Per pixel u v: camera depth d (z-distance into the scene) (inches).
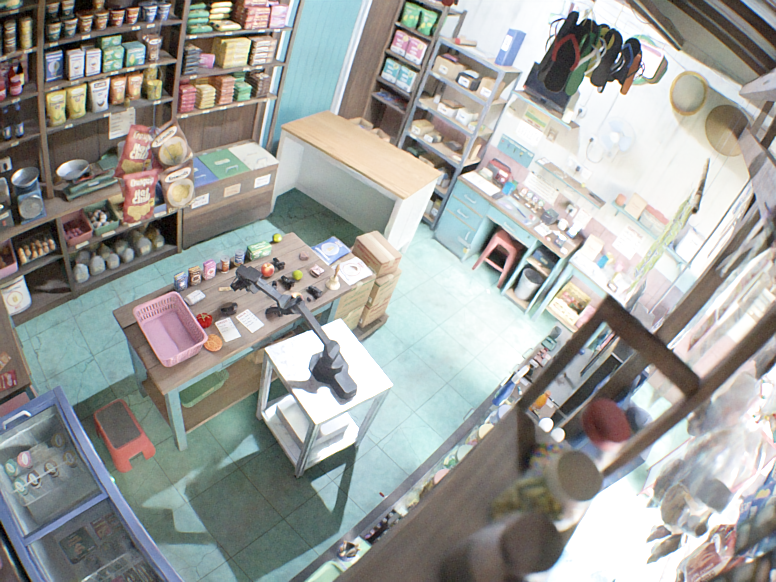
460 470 31.04
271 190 152.02
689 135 121.61
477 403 132.59
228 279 95.98
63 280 109.43
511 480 31.52
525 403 36.39
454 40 153.10
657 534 57.46
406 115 174.74
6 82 67.75
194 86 114.01
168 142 54.42
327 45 151.10
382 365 132.17
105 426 82.93
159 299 81.11
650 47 98.58
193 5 95.66
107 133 105.15
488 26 151.34
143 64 91.46
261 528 88.48
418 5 156.26
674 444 143.47
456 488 29.90
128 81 96.15
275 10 110.39
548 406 91.98
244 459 99.00
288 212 167.77
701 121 116.90
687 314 60.30
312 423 82.28
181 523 82.46
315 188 163.39
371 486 104.55
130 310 81.41
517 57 150.00
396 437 116.64
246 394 103.62
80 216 108.95
